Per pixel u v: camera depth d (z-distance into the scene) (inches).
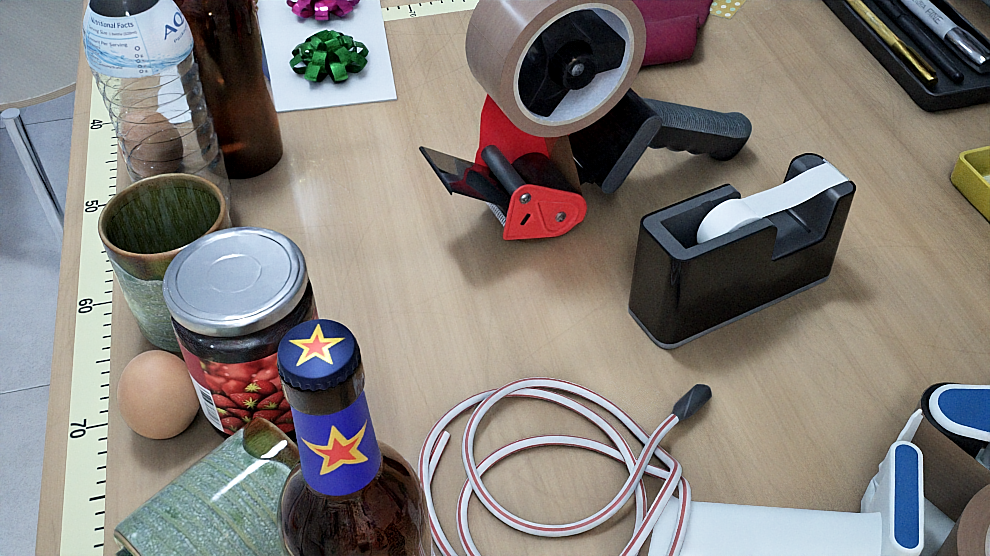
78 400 23.22
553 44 22.69
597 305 25.25
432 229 27.27
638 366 23.85
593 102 24.48
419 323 24.85
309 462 13.76
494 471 21.80
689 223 23.66
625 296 25.46
